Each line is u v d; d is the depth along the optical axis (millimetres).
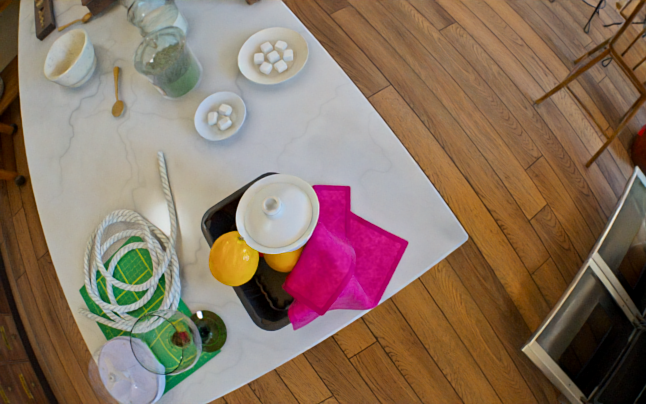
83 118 625
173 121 607
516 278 1376
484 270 1395
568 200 1443
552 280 1360
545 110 1559
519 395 1239
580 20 1707
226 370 499
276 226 416
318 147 580
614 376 954
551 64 1625
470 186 1486
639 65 943
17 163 1651
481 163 1509
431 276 1403
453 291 1382
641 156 1351
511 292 1363
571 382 1016
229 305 525
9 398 938
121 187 582
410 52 1662
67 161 603
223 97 596
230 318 520
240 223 432
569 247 1390
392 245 534
